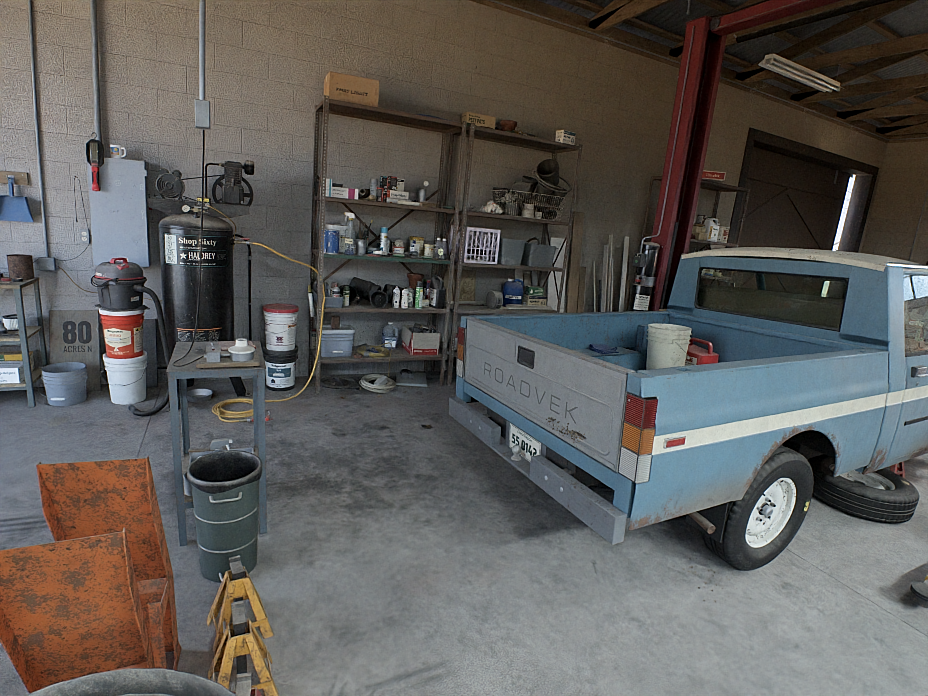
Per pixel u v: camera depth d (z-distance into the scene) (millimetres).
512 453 2680
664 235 4582
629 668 1845
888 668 1911
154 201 3482
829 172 7822
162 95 3717
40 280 3690
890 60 5693
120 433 3262
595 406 2040
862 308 2666
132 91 3630
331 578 2171
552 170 5053
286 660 1740
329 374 4872
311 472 3041
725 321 3444
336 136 4329
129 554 1064
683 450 1912
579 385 2130
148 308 3668
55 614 1067
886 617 2203
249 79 3935
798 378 2201
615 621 2076
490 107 4847
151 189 3851
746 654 1948
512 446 2729
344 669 1731
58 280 3741
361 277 4755
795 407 2193
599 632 2010
